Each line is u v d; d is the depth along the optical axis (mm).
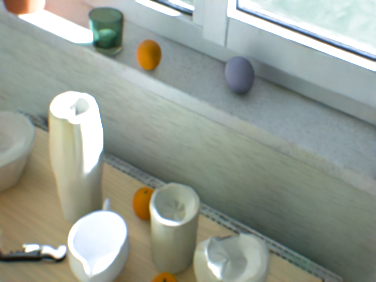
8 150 745
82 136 647
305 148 712
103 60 830
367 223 752
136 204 731
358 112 807
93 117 657
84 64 900
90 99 680
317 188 768
